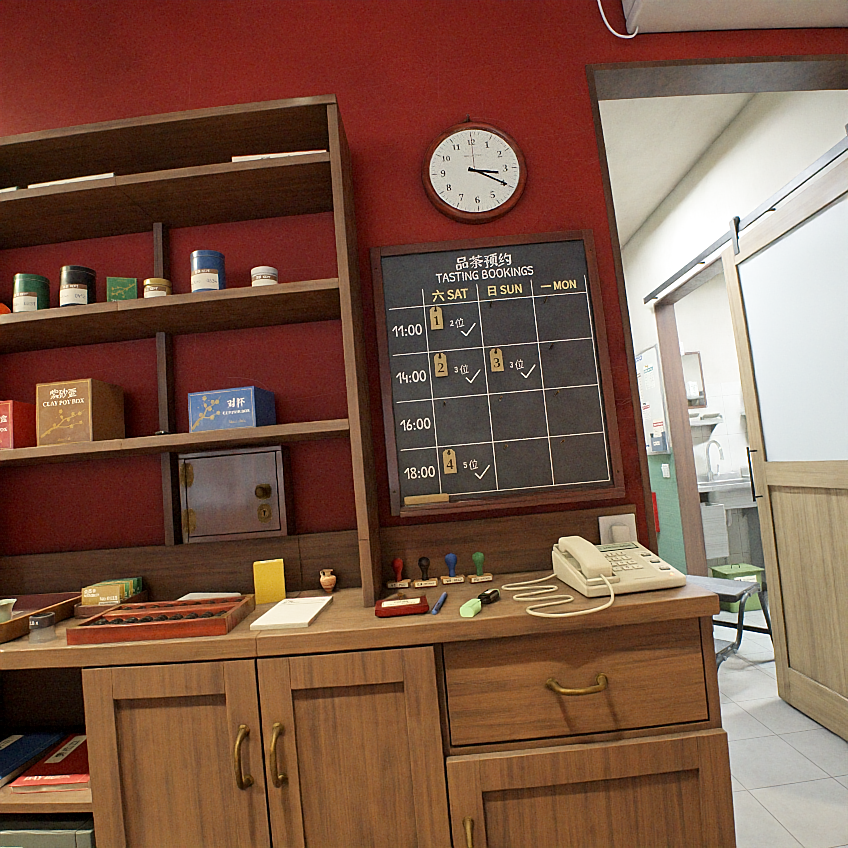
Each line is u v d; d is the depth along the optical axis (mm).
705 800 843
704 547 3164
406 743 868
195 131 1144
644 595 914
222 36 1360
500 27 1349
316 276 1297
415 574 1208
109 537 1248
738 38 1338
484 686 884
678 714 874
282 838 849
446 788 871
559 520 1214
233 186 1151
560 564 1065
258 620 945
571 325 1262
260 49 1355
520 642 889
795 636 2090
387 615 929
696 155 2577
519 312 1266
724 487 3449
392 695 875
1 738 1100
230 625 920
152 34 1365
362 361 1180
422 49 1347
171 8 1371
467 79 1337
